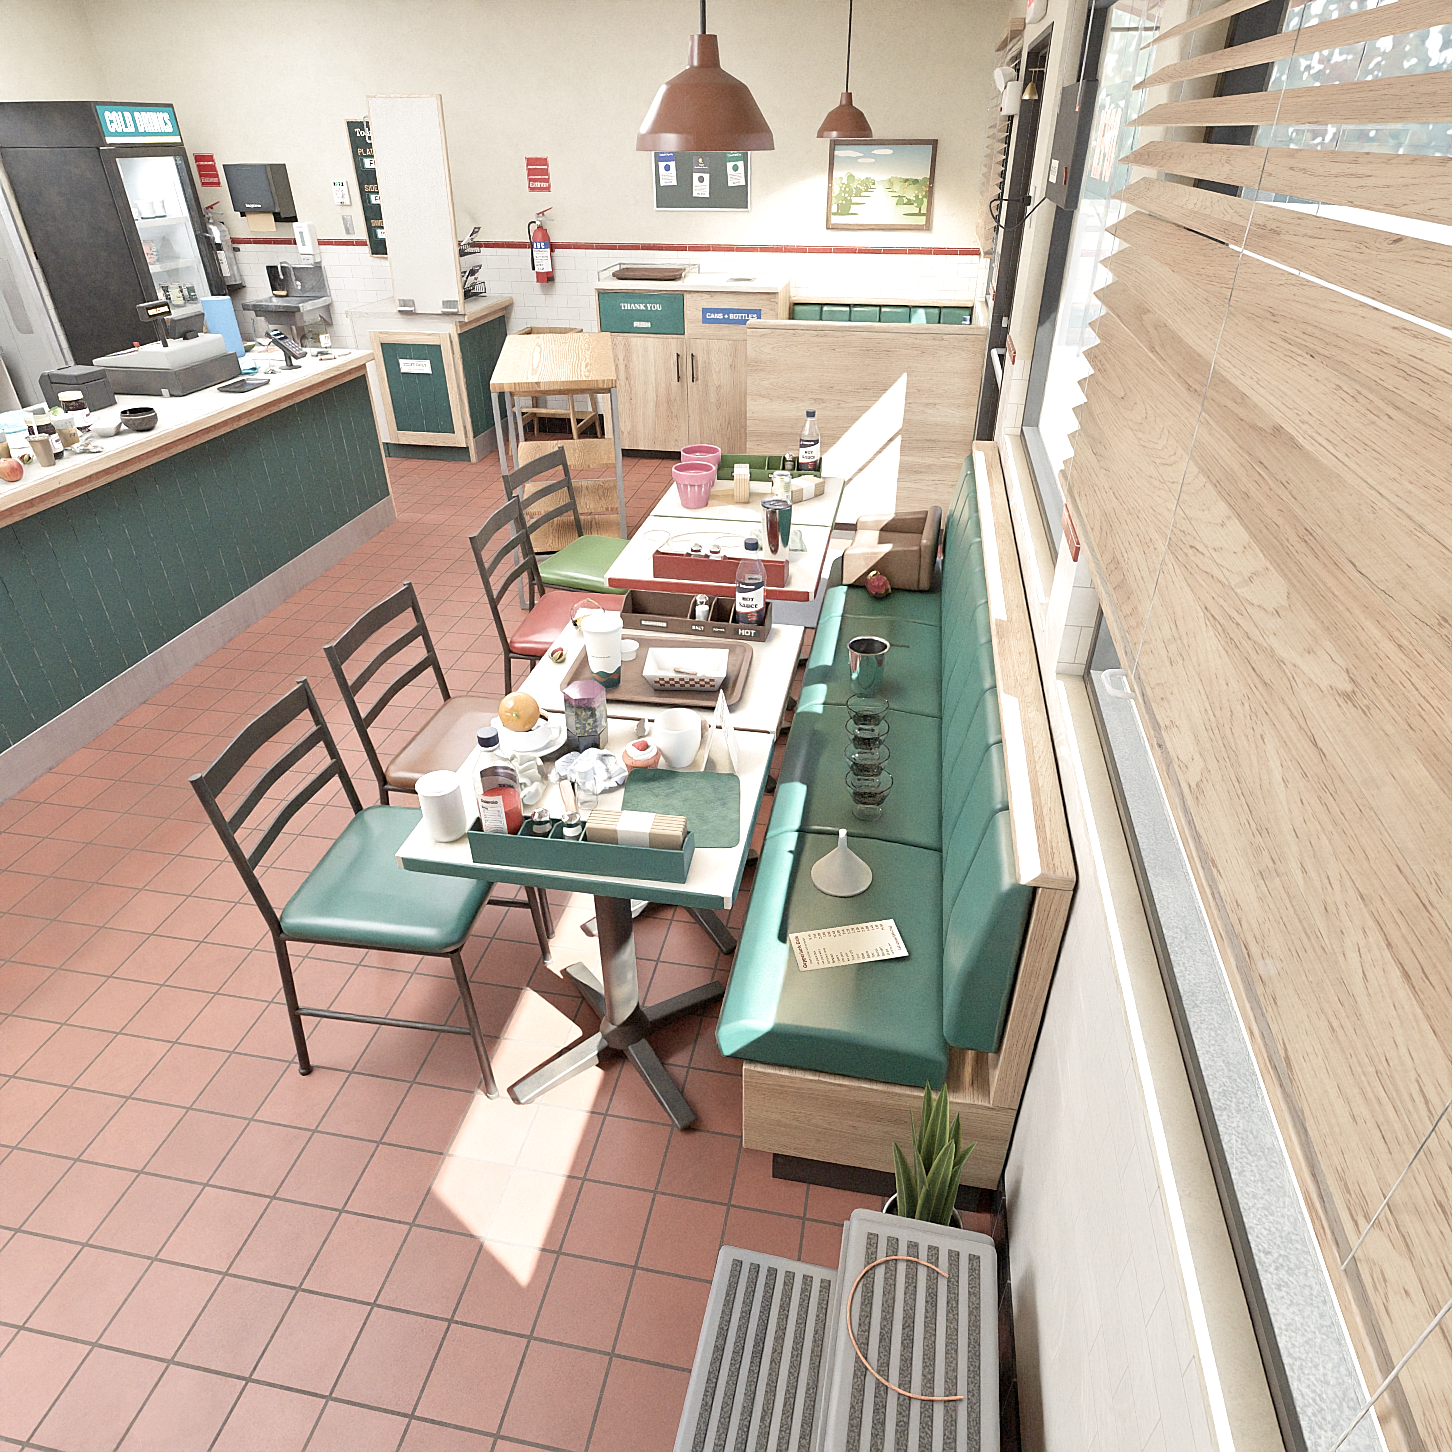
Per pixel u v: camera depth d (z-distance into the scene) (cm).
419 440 605.5
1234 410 79.4
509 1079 212.9
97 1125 203.5
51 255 559.7
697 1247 180.7
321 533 453.4
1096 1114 116.4
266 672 374.1
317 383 437.3
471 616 416.5
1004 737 169.2
